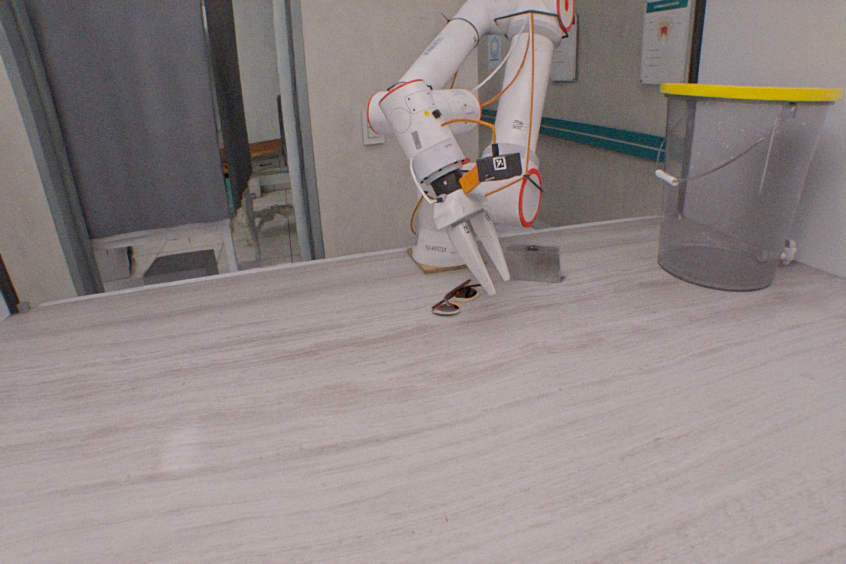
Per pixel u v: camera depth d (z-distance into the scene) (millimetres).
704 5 1080
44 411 589
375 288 940
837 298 798
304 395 628
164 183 1676
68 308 908
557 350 703
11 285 883
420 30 1495
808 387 569
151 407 602
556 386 622
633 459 488
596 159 3033
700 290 863
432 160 670
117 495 457
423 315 827
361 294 917
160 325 826
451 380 648
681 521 406
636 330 742
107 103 1524
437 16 1491
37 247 1392
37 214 1356
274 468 503
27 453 513
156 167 1645
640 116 2550
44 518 426
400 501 458
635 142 2590
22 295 1431
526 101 886
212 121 1650
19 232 1358
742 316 759
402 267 1035
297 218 1786
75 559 385
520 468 491
